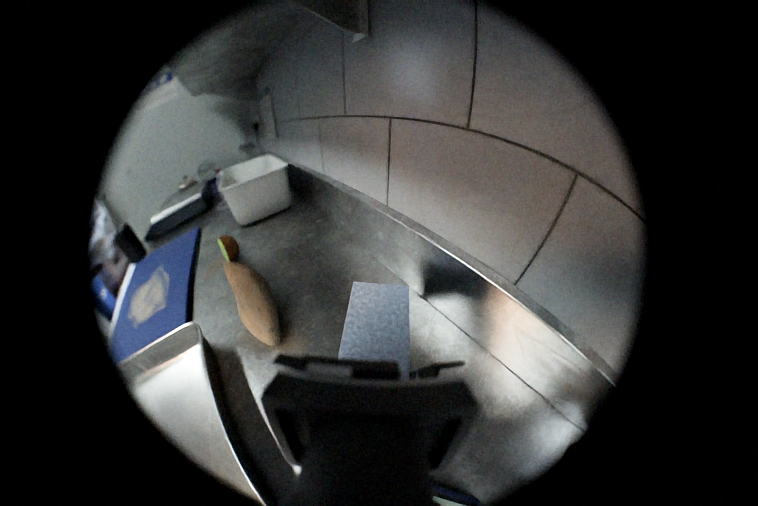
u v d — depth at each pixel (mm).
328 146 332
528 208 125
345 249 355
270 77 398
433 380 79
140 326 177
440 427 74
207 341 191
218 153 736
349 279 301
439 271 222
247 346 209
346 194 317
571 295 111
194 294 265
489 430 128
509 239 152
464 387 70
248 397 159
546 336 125
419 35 103
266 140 711
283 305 263
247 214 404
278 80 366
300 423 77
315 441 52
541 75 60
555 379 119
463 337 222
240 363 190
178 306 226
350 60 180
